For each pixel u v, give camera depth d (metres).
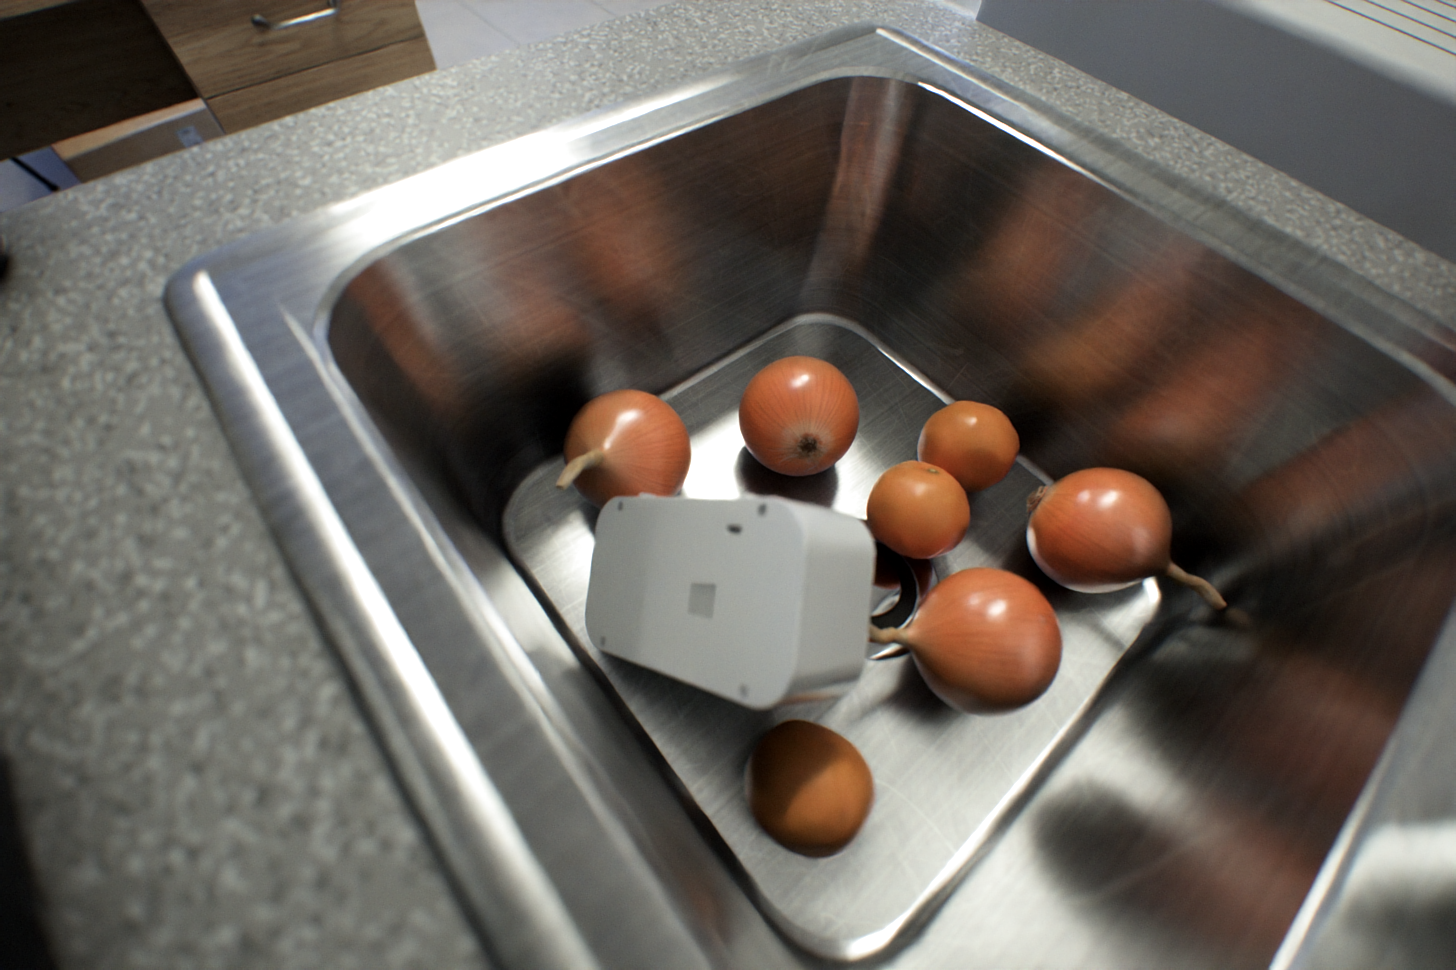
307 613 0.158
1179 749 0.227
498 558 0.286
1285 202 0.285
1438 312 0.247
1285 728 0.190
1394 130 0.301
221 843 0.130
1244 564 0.303
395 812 0.135
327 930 0.123
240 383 0.192
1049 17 0.399
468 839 0.130
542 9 2.388
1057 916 0.198
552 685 0.168
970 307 0.378
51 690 0.144
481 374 0.306
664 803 0.220
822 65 0.326
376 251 0.232
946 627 0.278
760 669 0.211
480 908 0.123
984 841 0.282
